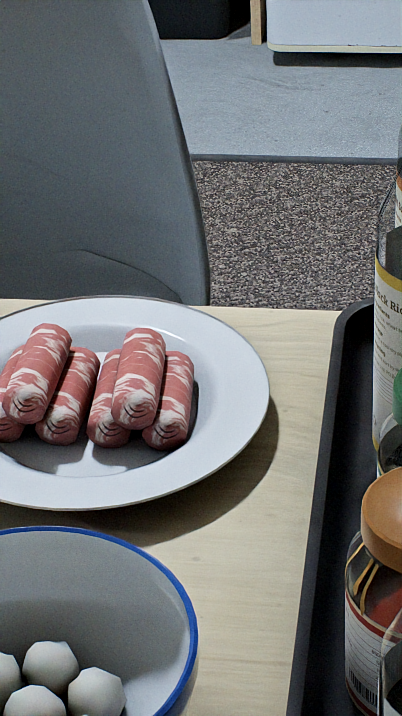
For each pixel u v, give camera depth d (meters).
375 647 0.707
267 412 0.940
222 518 0.868
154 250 1.603
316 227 2.526
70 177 1.592
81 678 0.741
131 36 1.458
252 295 2.381
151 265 1.613
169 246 1.580
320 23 2.914
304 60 3.001
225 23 3.077
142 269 1.622
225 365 0.952
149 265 1.615
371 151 2.712
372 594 0.740
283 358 0.982
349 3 2.885
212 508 0.875
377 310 0.828
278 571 0.833
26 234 1.657
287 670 0.778
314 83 2.924
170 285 1.600
